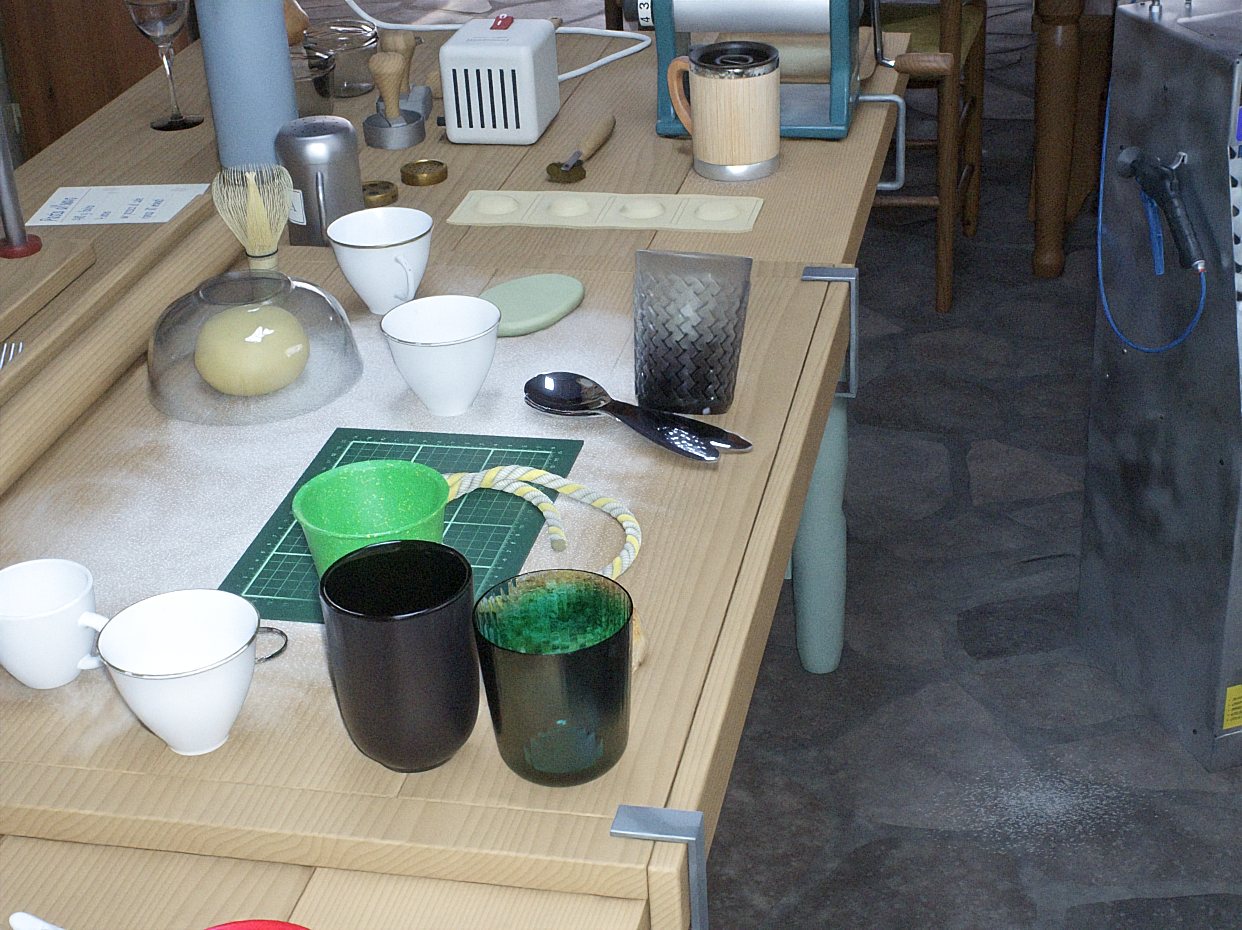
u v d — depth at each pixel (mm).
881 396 3230
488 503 1263
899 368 3323
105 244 1782
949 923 2105
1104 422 2387
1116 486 2389
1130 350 2296
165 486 1315
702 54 1839
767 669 2548
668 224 1744
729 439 1317
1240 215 2288
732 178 1837
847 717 2447
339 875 984
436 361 1339
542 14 5423
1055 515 2858
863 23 3536
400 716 983
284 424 1387
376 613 1029
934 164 4199
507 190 1851
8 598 1118
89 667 1099
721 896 2163
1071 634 2582
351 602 1014
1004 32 5034
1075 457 3013
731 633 1120
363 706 986
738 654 1101
